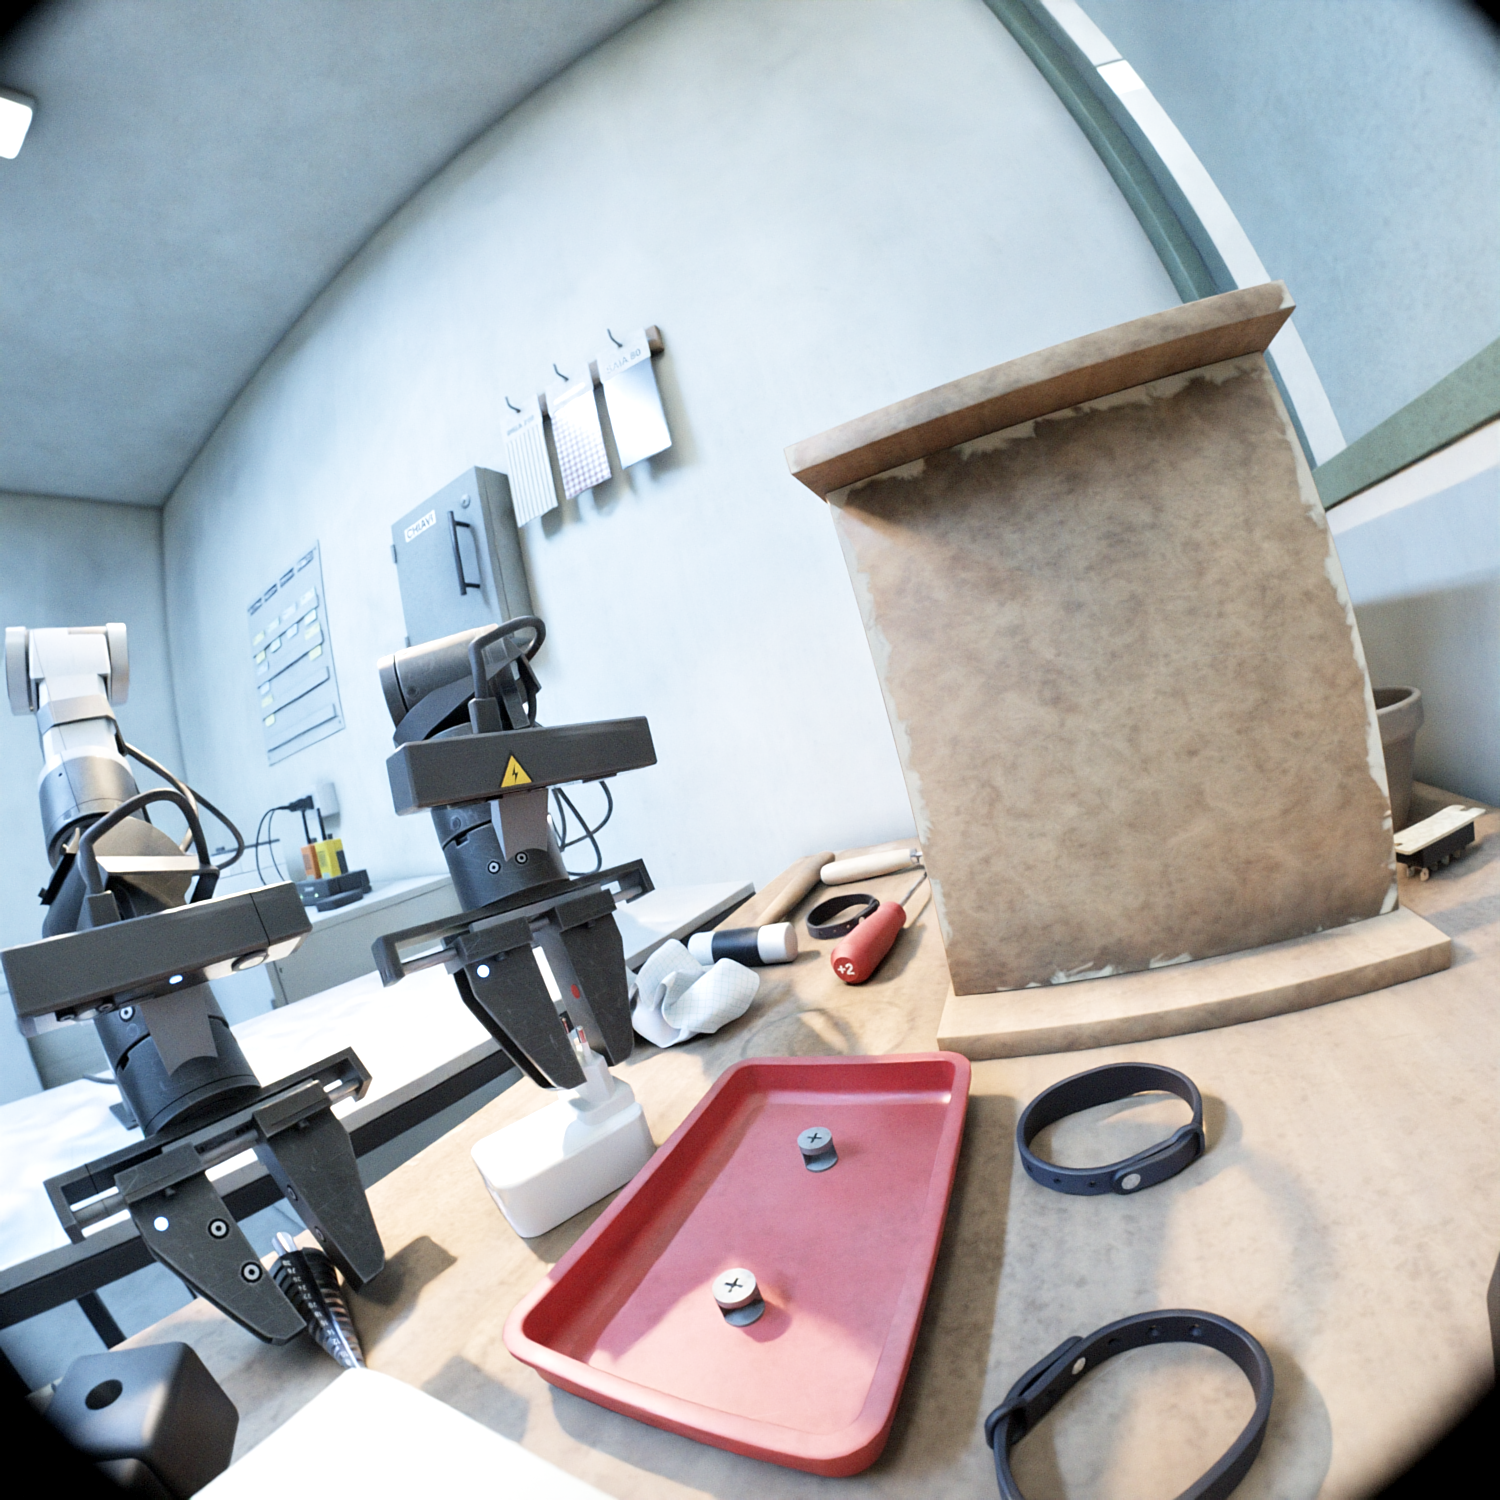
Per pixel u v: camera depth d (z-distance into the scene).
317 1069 0.223
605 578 1.007
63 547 1.621
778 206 0.837
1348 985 0.201
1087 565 0.281
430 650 0.307
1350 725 0.231
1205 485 0.254
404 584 1.113
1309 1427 0.059
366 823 1.360
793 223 0.829
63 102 0.522
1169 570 0.265
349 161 1.050
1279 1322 0.090
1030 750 0.299
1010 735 0.302
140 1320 0.623
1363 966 0.198
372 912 1.011
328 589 1.380
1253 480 0.243
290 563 1.470
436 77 0.926
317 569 1.396
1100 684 0.283
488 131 1.107
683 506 0.938
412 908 1.088
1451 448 0.261
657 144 0.920
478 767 0.234
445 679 0.301
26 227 0.705
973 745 0.311
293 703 1.483
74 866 0.195
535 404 1.001
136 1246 0.204
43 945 0.133
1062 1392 0.097
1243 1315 0.098
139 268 1.015
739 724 0.921
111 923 0.164
